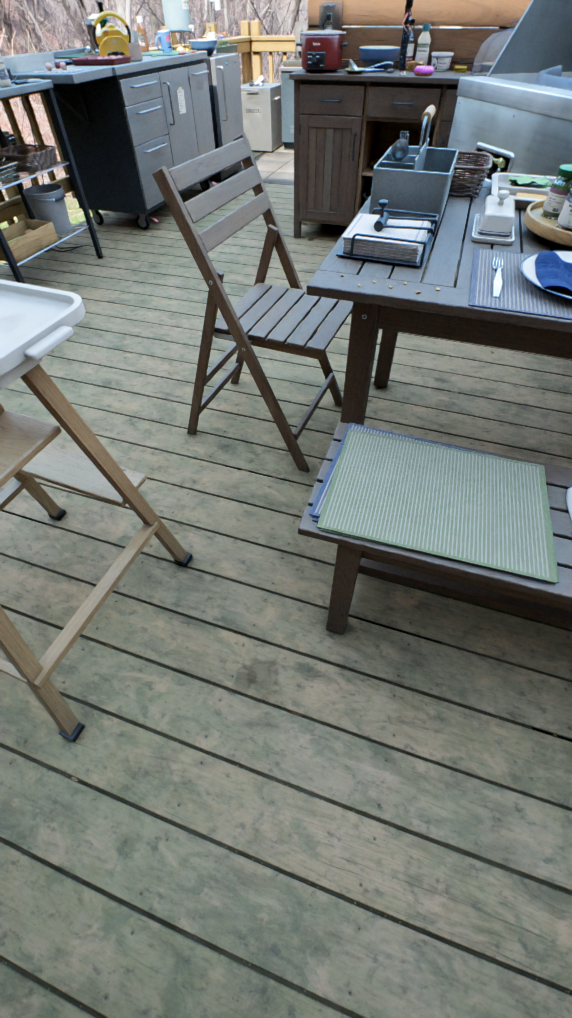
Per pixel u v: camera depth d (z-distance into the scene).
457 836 0.876
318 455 1.612
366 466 0.923
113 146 2.809
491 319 0.795
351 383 1.082
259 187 1.318
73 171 2.501
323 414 1.768
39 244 2.439
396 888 0.826
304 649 1.135
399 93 2.325
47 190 2.596
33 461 1.113
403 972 0.750
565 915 0.795
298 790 0.935
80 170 2.992
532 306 0.787
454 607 1.209
